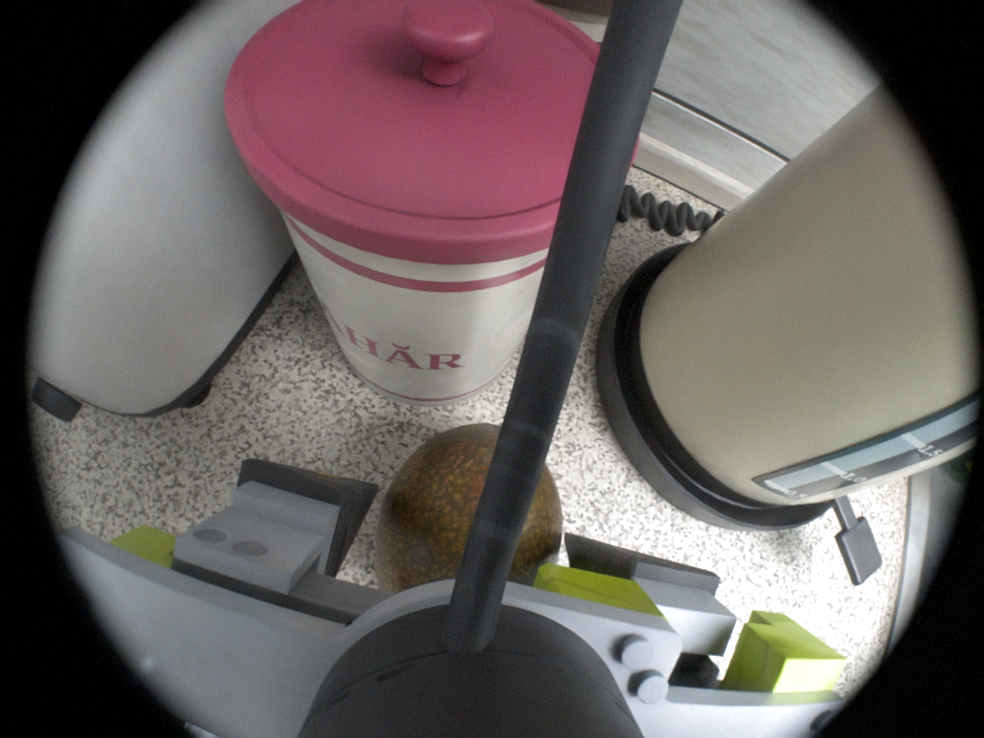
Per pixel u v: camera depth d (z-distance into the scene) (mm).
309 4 103
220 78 117
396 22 108
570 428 226
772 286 137
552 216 89
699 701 67
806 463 152
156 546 78
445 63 94
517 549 130
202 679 59
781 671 73
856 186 105
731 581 212
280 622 61
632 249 279
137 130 97
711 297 165
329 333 220
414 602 62
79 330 111
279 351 212
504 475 54
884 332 107
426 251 85
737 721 67
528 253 94
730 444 173
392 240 82
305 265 128
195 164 124
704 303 168
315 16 104
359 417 208
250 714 59
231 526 78
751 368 150
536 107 103
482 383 203
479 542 55
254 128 84
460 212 87
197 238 139
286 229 191
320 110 91
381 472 201
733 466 180
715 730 66
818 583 220
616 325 228
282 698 60
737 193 293
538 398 51
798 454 152
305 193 80
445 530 127
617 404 216
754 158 278
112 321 120
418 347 142
